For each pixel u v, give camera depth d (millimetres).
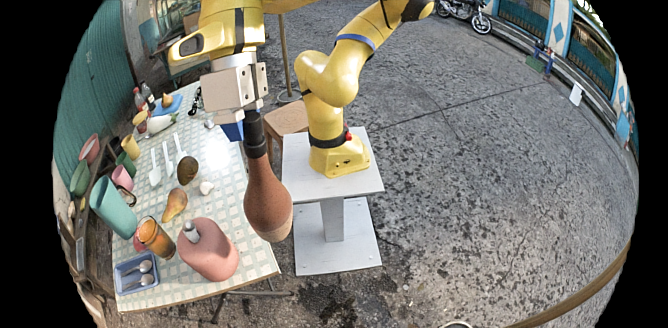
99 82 1514
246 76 256
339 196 796
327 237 1256
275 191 369
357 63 601
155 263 454
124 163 616
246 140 305
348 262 1227
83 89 1084
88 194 883
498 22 4968
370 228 1364
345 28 594
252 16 227
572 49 3596
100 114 1610
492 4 5489
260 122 295
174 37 1791
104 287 690
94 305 554
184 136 825
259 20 241
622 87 1783
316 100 710
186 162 628
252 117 289
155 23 3608
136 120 809
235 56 243
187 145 788
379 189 813
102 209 371
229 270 471
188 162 632
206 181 674
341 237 1278
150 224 447
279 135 1260
